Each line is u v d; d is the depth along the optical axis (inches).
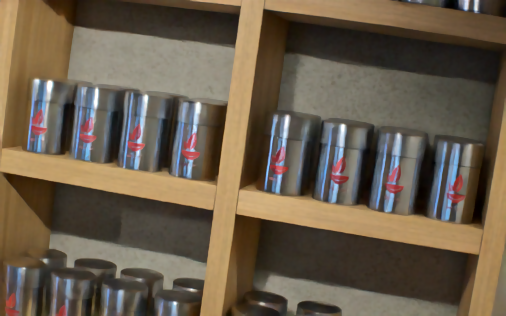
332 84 51.45
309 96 51.79
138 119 45.69
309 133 44.74
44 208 54.38
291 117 44.13
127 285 47.72
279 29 48.90
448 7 49.66
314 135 47.71
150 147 45.97
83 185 46.44
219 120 45.78
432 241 42.90
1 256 49.21
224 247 45.07
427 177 50.76
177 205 54.02
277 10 43.53
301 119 44.24
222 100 49.95
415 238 43.06
